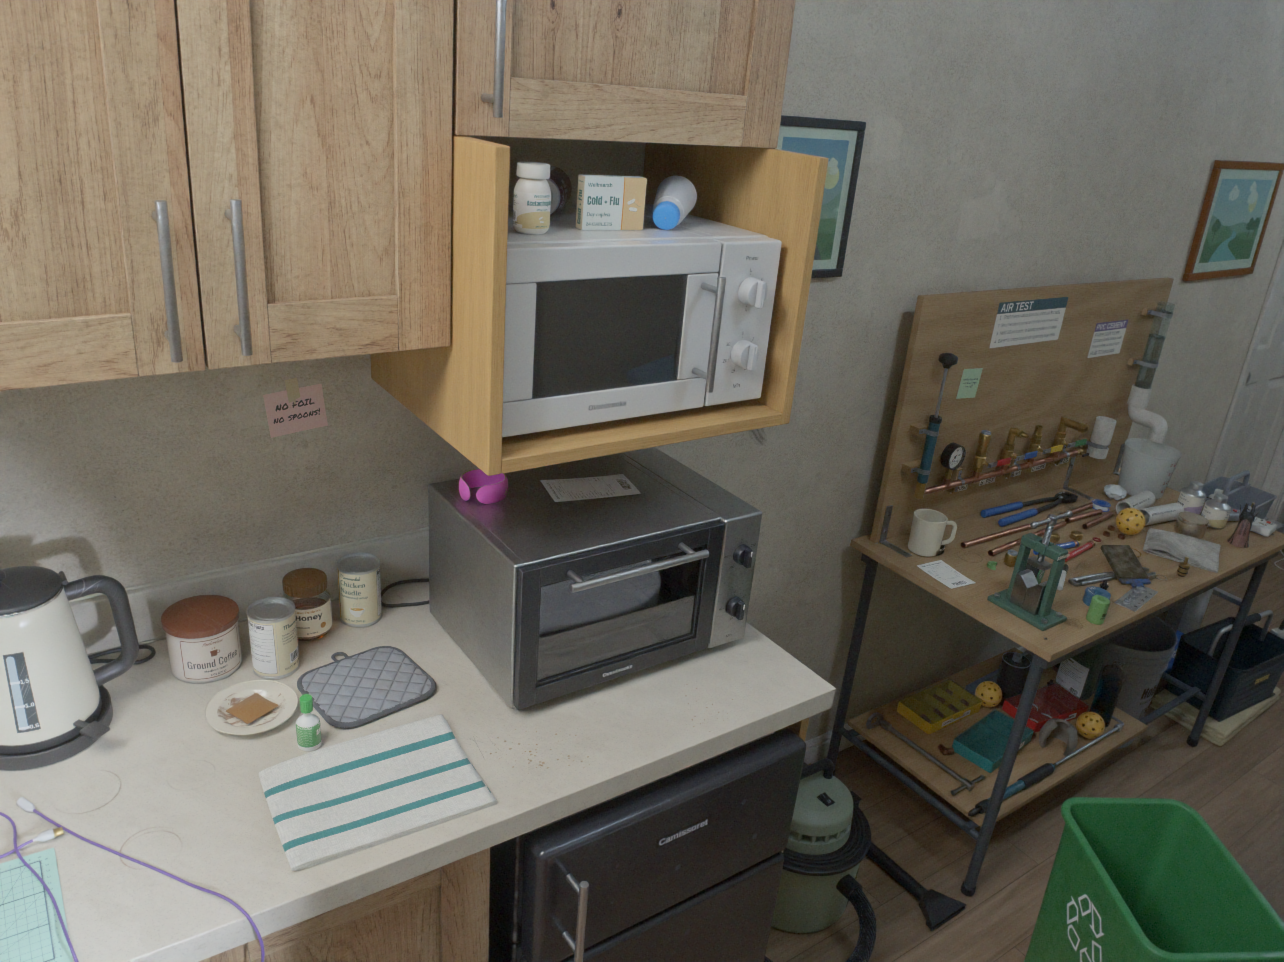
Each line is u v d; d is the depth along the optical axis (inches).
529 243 46.55
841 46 71.08
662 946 57.33
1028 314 93.15
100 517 53.34
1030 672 79.72
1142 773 108.70
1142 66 93.90
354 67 40.68
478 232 43.69
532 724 53.16
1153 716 106.93
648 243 49.36
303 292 43.11
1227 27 100.30
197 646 52.67
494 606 52.62
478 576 53.81
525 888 50.12
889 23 72.90
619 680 57.72
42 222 36.18
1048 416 102.57
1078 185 95.03
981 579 87.51
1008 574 88.89
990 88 82.21
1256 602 150.87
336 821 44.64
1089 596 84.13
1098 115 92.65
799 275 54.53
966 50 78.79
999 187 87.94
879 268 82.66
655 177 64.22
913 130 78.74
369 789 46.89
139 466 53.56
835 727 101.27
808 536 91.02
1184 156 104.71
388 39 41.03
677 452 77.14
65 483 51.58
